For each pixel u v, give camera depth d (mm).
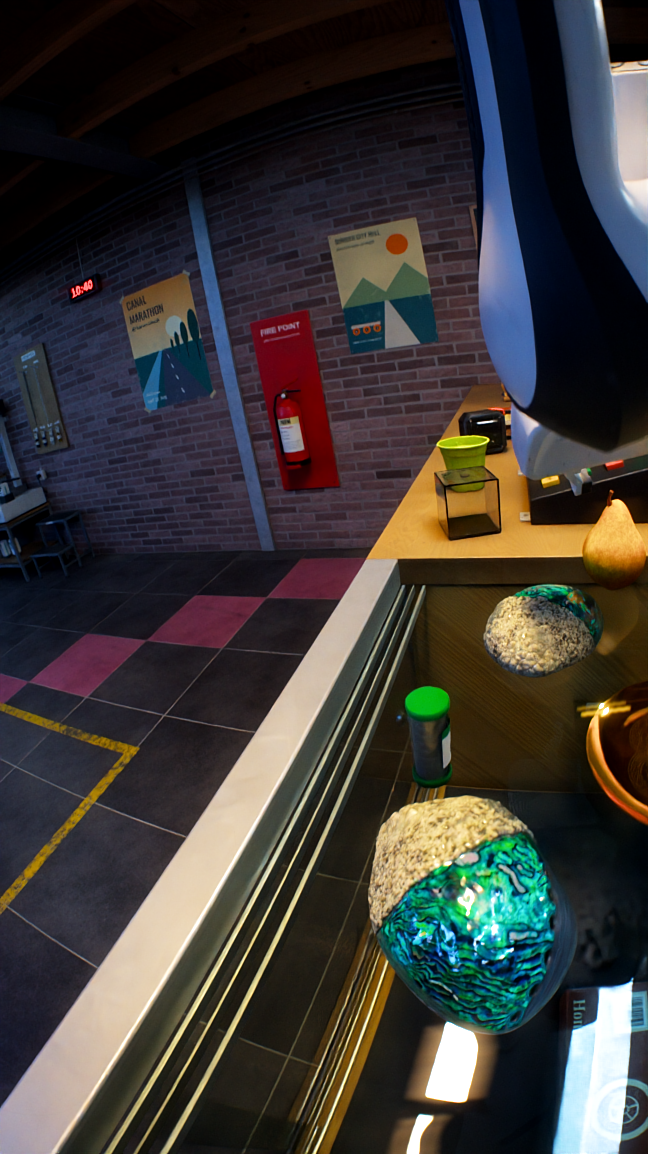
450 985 168
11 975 859
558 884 203
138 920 236
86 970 904
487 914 184
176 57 1359
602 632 417
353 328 2553
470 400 1918
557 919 182
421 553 650
